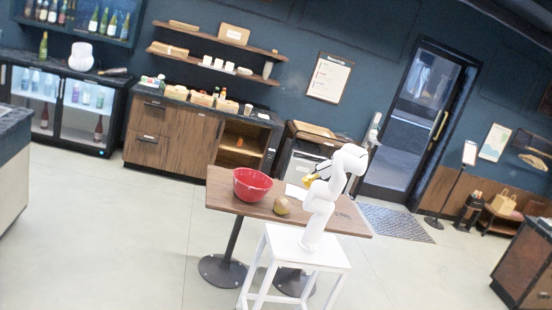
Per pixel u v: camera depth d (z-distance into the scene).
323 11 3.891
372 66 4.227
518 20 3.055
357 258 3.623
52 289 2.087
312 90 4.241
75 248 2.495
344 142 3.946
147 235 2.931
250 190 2.315
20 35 3.495
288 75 4.139
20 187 2.352
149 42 3.769
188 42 3.832
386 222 4.635
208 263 2.831
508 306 3.512
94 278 2.309
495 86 4.559
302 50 4.042
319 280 3.107
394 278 3.474
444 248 4.437
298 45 4.012
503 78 4.526
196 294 2.512
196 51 3.884
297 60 4.081
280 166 4.366
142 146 3.691
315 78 4.187
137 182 3.635
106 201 3.159
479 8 2.965
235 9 3.759
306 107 4.327
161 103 3.540
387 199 5.295
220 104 3.639
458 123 4.710
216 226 3.386
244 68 3.964
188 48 3.858
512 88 4.608
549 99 4.768
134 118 3.560
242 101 4.174
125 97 3.873
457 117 4.663
